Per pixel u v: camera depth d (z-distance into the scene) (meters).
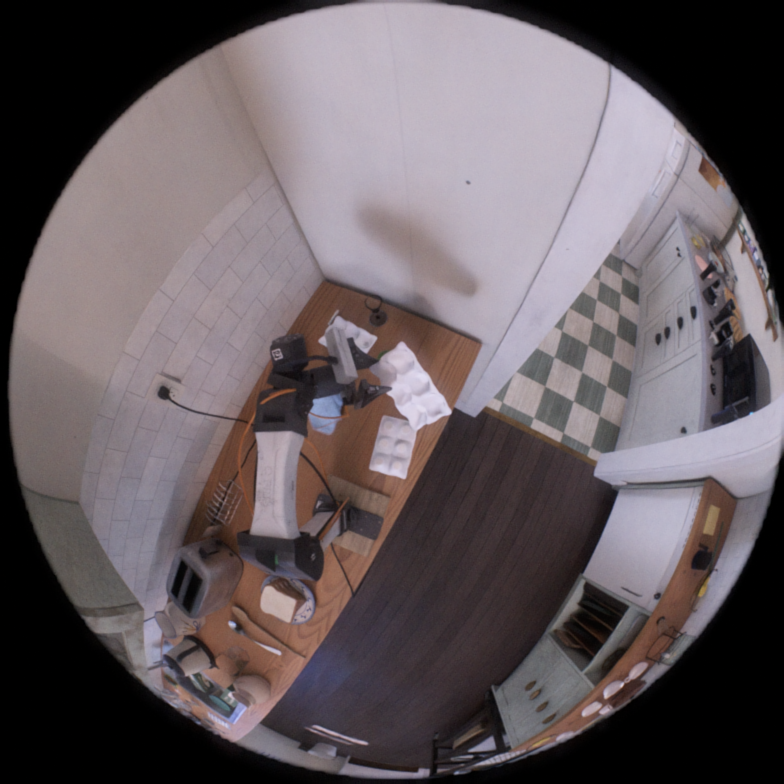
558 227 0.394
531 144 0.279
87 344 0.317
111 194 0.218
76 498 0.322
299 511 0.793
